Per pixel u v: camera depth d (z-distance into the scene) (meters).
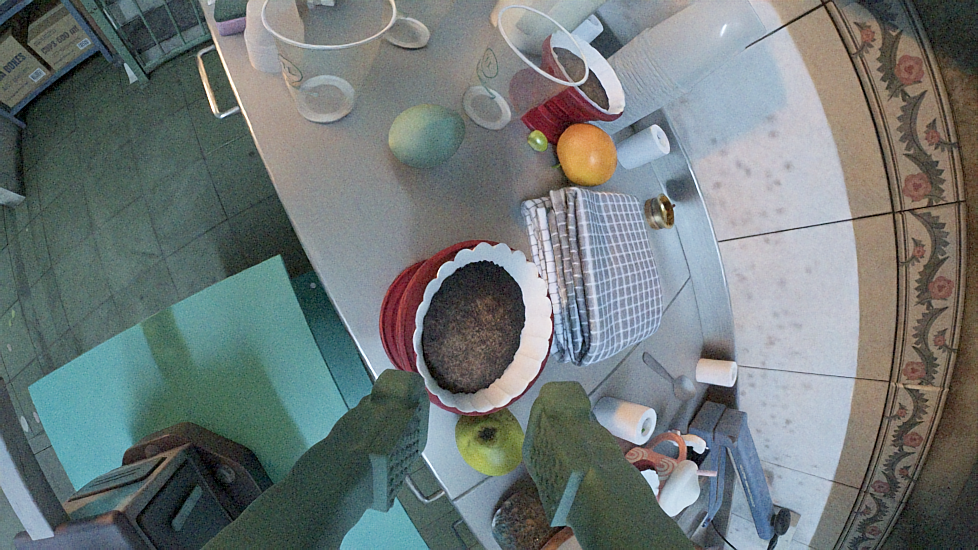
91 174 0.882
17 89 0.583
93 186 0.886
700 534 0.448
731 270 0.328
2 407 0.103
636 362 0.356
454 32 0.317
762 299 0.284
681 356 0.389
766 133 0.195
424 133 0.238
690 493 0.230
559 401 0.083
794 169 0.178
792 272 0.224
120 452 0.286
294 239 1.091
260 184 1.068
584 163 0.281
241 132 1.053
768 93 0.168
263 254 1.063
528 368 0.217
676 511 0.238
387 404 0.093
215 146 1.028
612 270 0.264
